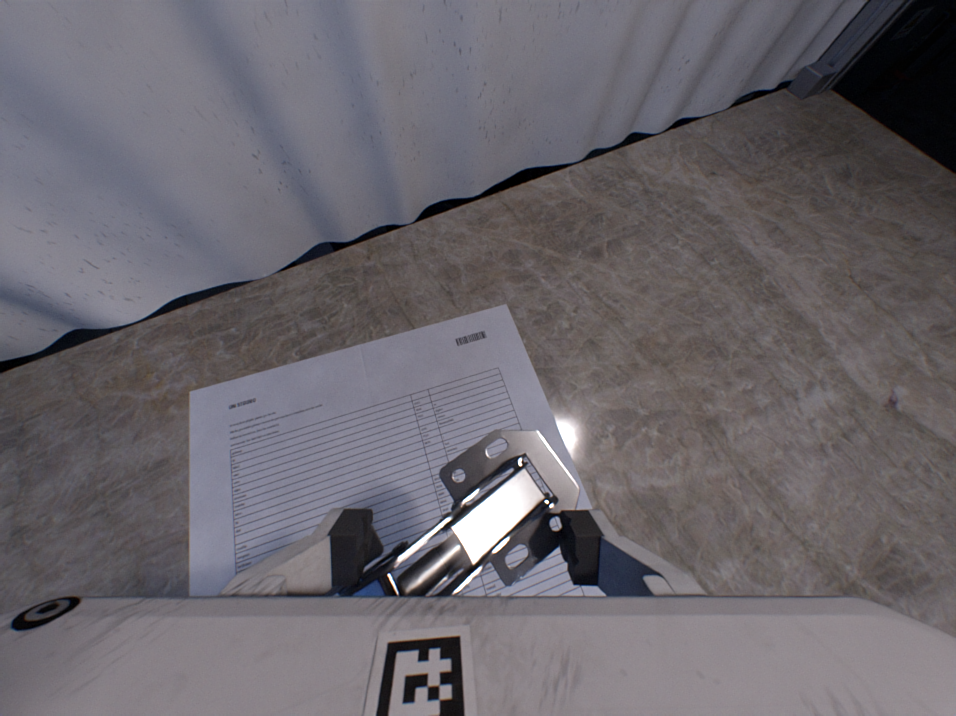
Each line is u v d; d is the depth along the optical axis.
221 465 0.305
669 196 0.460
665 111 0.481
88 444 0.308
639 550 0.095
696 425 0.335
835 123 0.538
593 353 0.362
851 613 0.066
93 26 0.187
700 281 0.405
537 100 0.384
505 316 0.376
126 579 0.269
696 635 0.061
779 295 0.401
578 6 0.312
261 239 0.348
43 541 0.277
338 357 0.350
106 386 0.330
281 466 0.306
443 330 0.367
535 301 0.386
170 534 0.282
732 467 0.320
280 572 0.087
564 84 0.375
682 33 0.398
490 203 0.444
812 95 0.563
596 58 0.358
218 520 0.287
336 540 0.101
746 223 0.445
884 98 2.114
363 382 0.340
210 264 0.349
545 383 0.347
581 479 0.311
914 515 0.308
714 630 0.062
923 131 2.014
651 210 0.449
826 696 0.051
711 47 0.418
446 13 0.266
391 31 0.257
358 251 0.405
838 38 0.520
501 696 0.051
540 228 0.429
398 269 0.397
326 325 0.364
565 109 0.403
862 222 0.453
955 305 0.404
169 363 0.341
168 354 0.345
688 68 0.430
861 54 0.521
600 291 0.394
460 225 0.427
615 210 0.446
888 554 0.295
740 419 0.339
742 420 0.338
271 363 0.345
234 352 0.348
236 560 0.276
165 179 0.259
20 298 0.293
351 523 0.107
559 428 0.329
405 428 0.323
